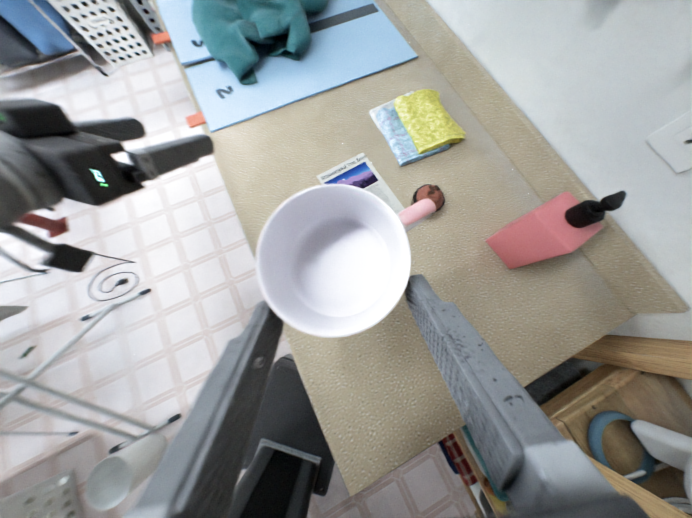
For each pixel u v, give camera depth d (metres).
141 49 1.689
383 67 0.558
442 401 0.373
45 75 1.688
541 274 0.434
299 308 0.152
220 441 0.071
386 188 0.474
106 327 1.231
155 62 1.745
